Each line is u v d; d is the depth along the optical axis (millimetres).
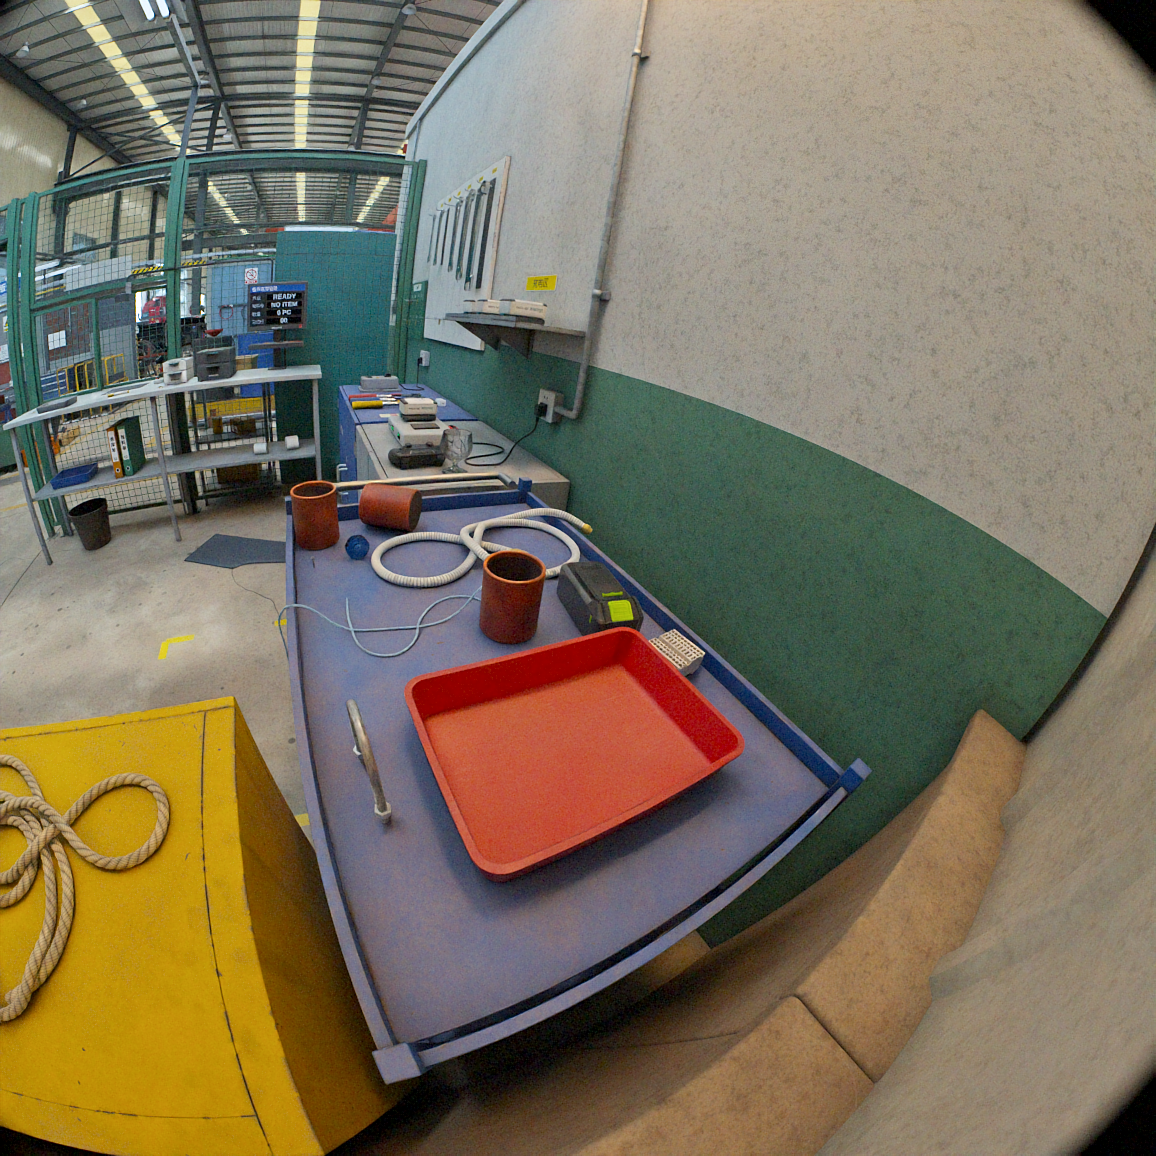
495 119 1244
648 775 448
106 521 1972
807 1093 106
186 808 295
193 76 918
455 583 718
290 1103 123
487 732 471
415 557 769
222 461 2187
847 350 510
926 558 467
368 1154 176
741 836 389
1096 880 72
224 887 249
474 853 298
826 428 572
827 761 448
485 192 1301
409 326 2548
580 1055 436
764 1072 123
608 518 1097
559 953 280
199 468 2085
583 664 565
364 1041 343
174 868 244
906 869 229
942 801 283
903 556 497
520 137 1121
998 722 376
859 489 544
